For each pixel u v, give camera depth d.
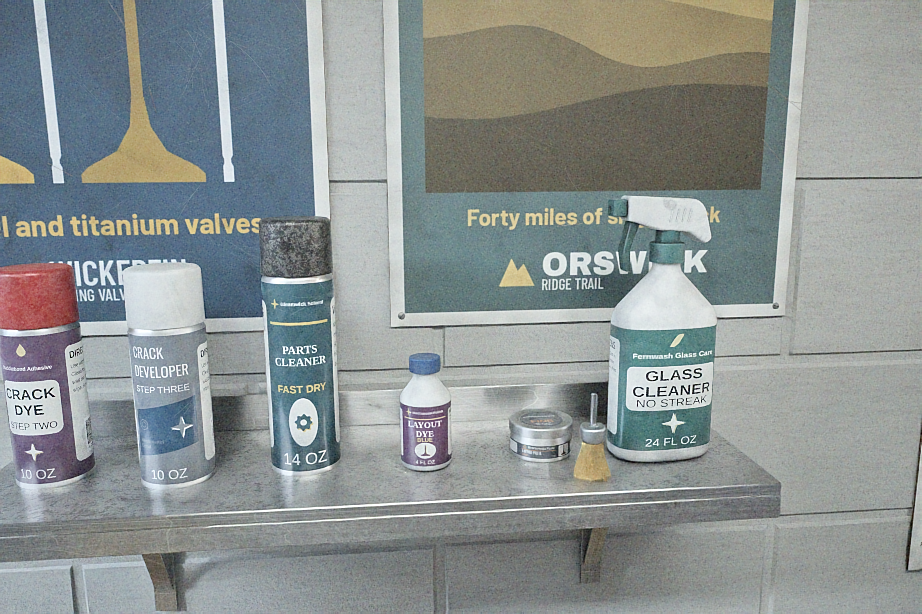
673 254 0.678
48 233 0.742
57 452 0.655
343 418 0.808
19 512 0.612
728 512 0.659
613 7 0.759
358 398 0.806
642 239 0.808
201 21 0.720
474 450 0.739
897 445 0.895
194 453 0.657
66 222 0.742
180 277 0.628
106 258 0.753
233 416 0.795
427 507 0.628
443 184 0.774
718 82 0.785
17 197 0.733
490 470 0.690
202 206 0.753
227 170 0.749
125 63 0.720
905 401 0.885
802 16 0.781
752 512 0.662
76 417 0.665
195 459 0.659
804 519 0.906
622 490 0.646
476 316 0.805
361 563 0.851
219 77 0.731
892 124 0.818
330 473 0.686
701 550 0.895
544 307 0.811
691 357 0.687
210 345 0.785
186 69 0.727
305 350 0.658
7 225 0.737
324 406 0.677
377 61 0.748
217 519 0.610
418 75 0.751
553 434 0.699
